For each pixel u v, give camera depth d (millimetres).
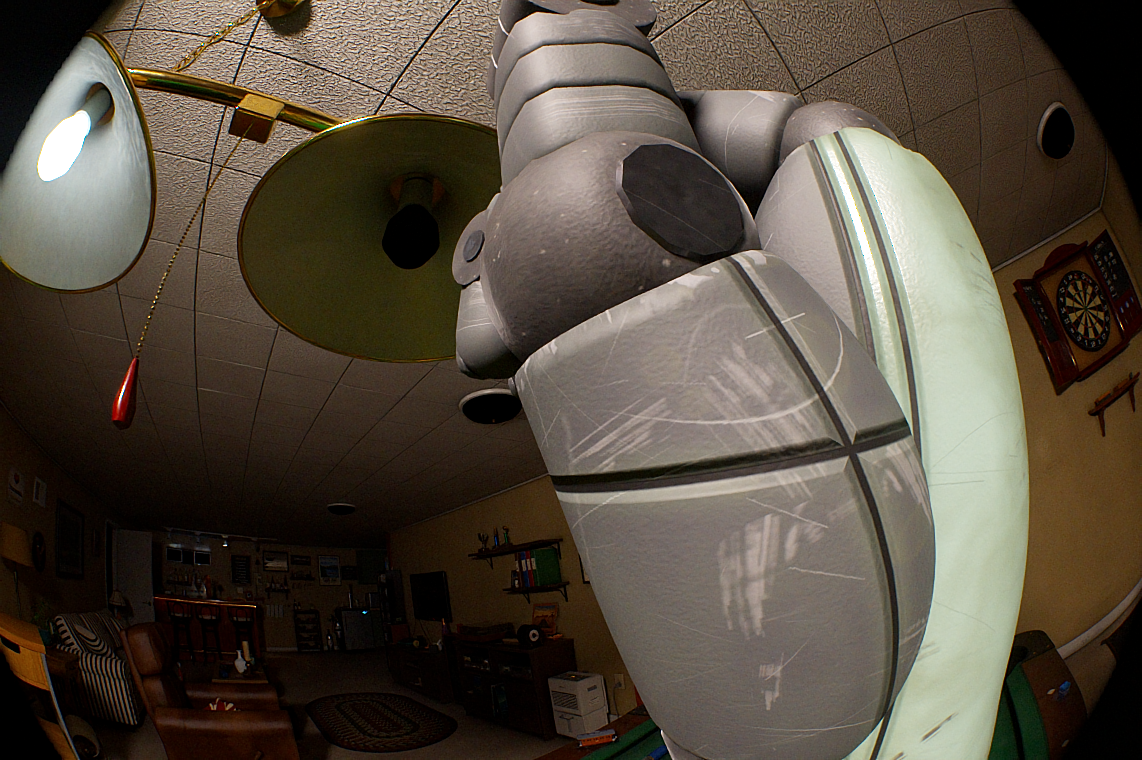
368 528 5506
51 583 1245
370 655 6369
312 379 1578
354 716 2947
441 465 2994
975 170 762
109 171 170
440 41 534
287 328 384
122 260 219
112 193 183
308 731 2376
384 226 411
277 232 295
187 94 210
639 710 1141
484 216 85
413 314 477
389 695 3798
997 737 254
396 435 2317
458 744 2455
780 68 616
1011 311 1234
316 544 7039
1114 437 628
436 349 504
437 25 501
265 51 422
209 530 4975
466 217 415
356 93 590
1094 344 752
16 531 662
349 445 2355
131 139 148
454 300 477
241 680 2350
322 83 541
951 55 410
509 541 3879
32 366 742
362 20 445
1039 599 888
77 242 182
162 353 1116
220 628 4429
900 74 542
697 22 533
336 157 251
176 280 850
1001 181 761
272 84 495
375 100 619
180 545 5263
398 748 2298
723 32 549
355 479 3064
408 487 3492
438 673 3690
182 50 309
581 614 3107
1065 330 935
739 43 570
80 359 911
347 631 6592
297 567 6924
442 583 4438
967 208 947
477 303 83
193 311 996
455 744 2453
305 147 207
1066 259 856
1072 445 894
